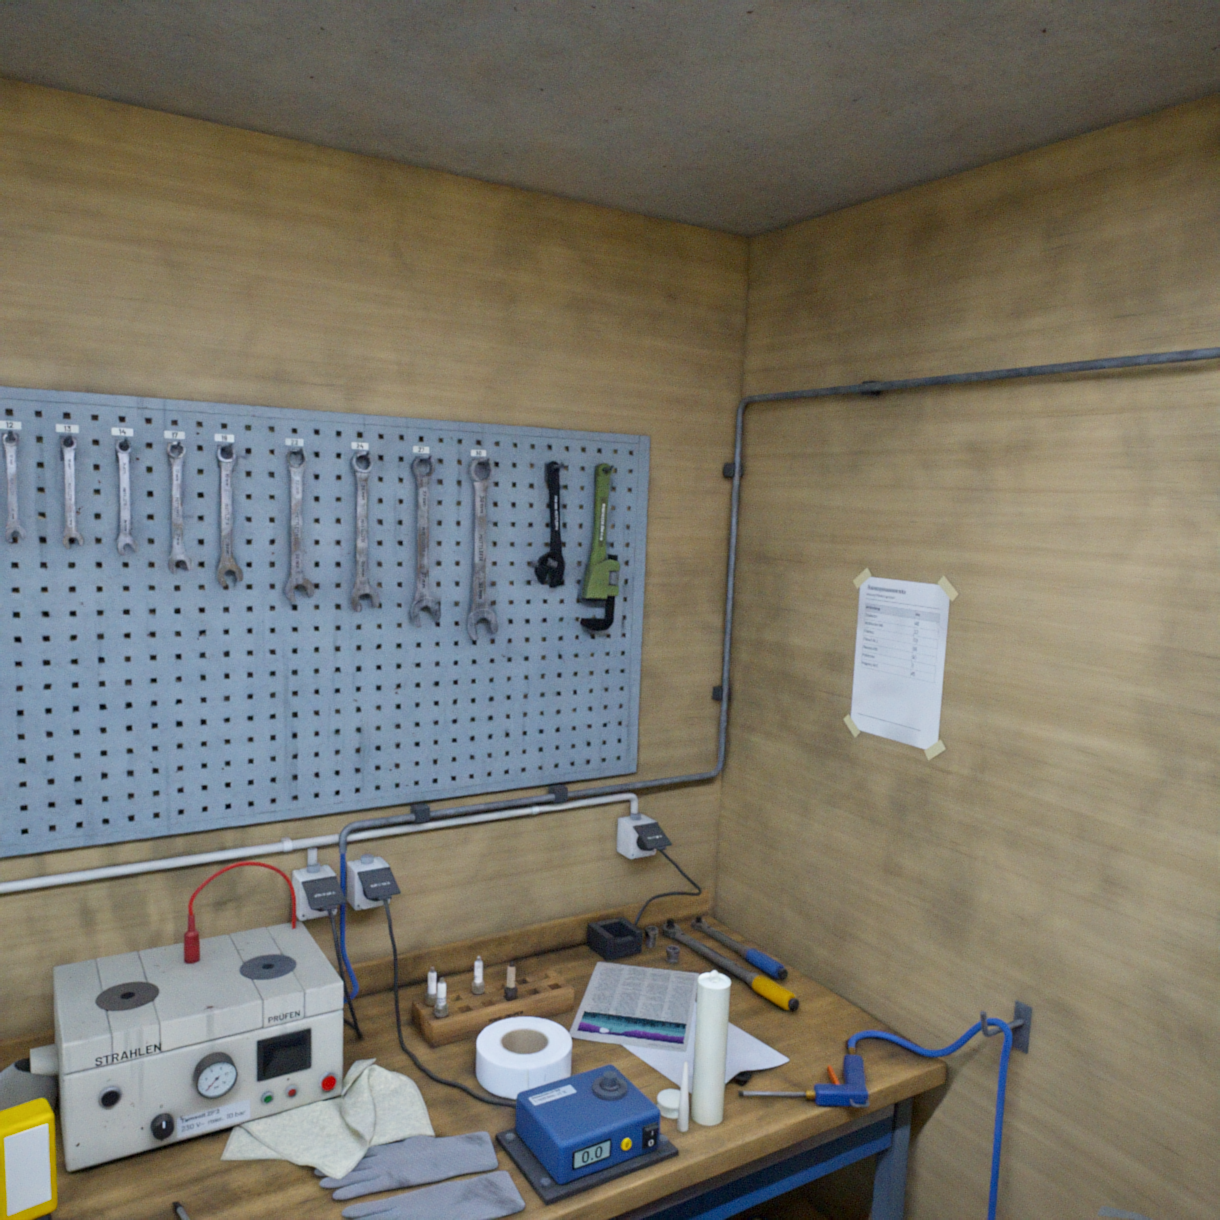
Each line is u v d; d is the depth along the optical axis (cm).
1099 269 148.3
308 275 168.9
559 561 195.9
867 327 187.7
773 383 210.7
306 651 175.2
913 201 177.5
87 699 158.0
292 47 130.1
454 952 196.6
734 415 219.4
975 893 171.2
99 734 159.6
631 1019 182.4
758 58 128.2
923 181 174.0
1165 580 141.5
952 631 173.4
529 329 191.3
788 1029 181.3
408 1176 137.2
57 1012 142.5
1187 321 137.7
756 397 209.8
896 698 184.4
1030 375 155.1
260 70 137.7
